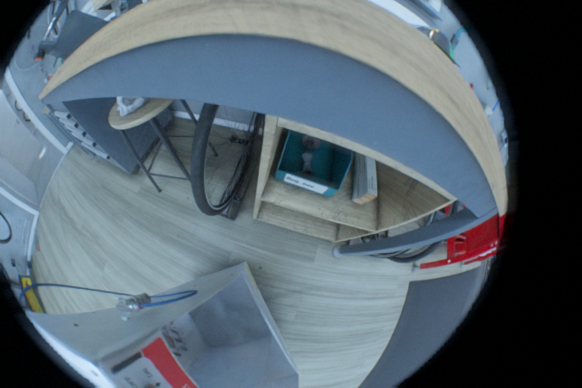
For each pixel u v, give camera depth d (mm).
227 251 775
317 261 732
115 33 63
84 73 126
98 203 883
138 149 953
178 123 1248
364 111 87
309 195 506
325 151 591
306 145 589
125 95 159
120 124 393
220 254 767
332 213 472
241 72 100
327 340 468
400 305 466
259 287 678
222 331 294
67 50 99
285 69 87
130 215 855
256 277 706
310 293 644
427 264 460
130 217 849
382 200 453
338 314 554
